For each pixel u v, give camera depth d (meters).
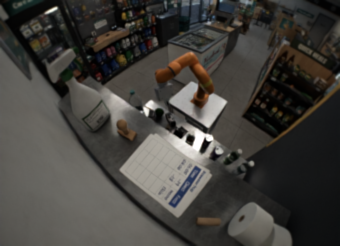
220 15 2.287
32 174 0.082
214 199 0.301
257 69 2.910
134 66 2.980
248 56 3.269
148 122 0.435
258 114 1.896
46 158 0.128
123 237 0.120
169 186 0.325
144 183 0.330
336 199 0.148
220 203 0.293
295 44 0.982
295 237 0.189
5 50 0.187
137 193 0.318
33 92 0.265
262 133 1.924
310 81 1.010
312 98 1.139
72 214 0.090
